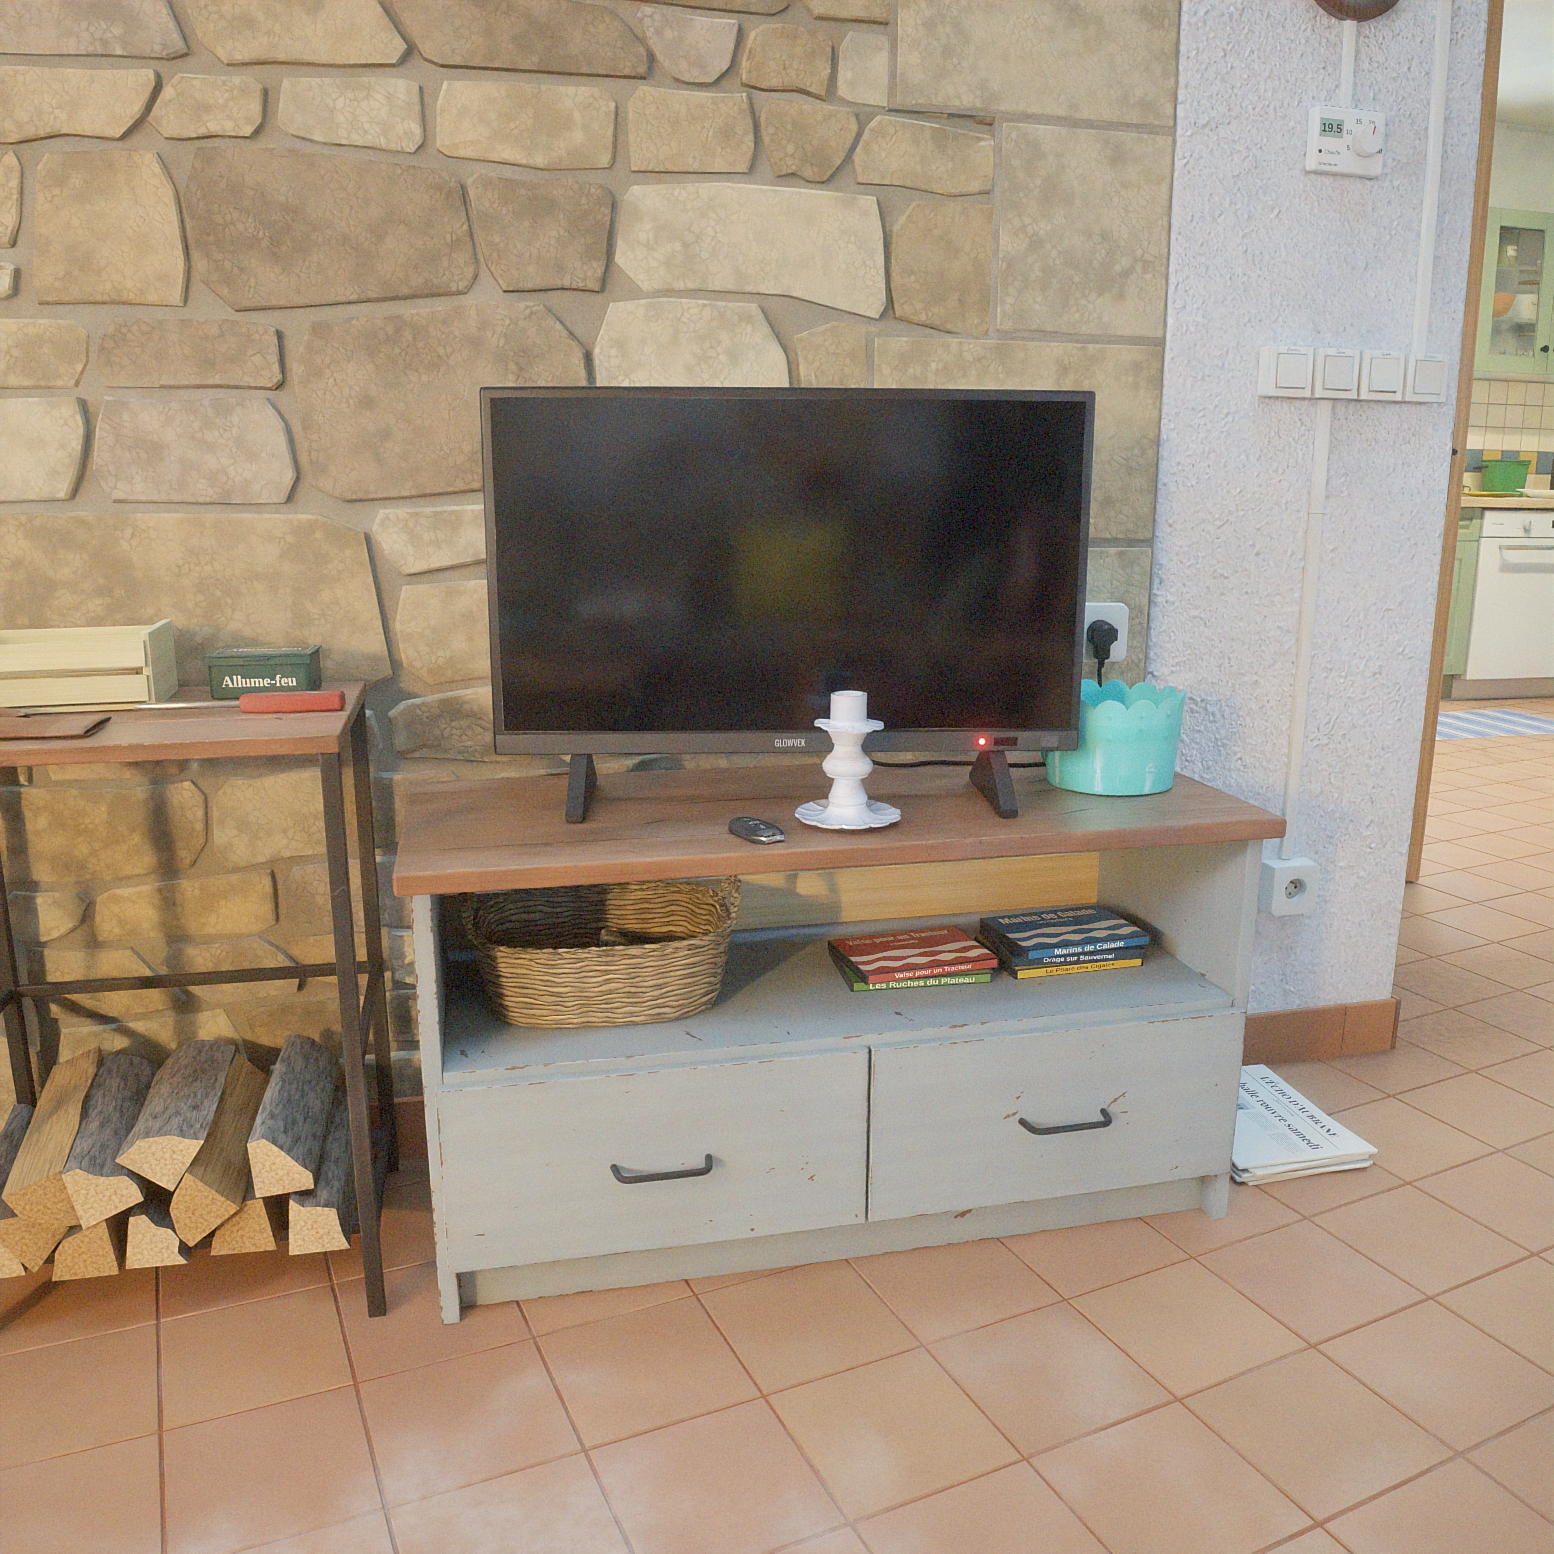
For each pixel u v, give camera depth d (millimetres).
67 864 1691
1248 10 1784
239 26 1518
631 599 1569
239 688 1556
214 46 1517
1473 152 1909
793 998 1644
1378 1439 1310
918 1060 1542
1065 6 1727
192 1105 1531
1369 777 2108
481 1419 1346
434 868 1366
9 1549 1154
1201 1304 1540
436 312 1642
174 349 1586
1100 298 1829
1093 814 1593
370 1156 1465
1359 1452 1293
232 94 1534
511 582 1556
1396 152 1881
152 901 1725
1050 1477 1268
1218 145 1818
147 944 1746
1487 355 5636
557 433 1520
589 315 1697
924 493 1559
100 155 1521
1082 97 1760
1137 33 1757
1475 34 1868
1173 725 1680
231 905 1751
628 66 1626
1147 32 1760
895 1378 1415
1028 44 1728
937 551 1575
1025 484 1563
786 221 1717
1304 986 2170
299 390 1627
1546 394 6114
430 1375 1413
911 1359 1446
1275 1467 1275
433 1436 1320
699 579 1568
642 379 1720
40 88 1484
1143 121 1787
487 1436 1322
